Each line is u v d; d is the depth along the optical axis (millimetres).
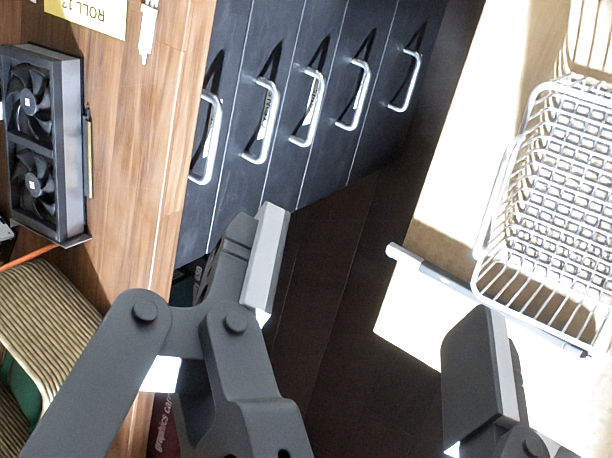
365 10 971
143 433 900
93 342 121
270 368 136
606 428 382
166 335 130
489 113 369
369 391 1608
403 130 1304
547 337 380
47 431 107
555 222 365
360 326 1566
